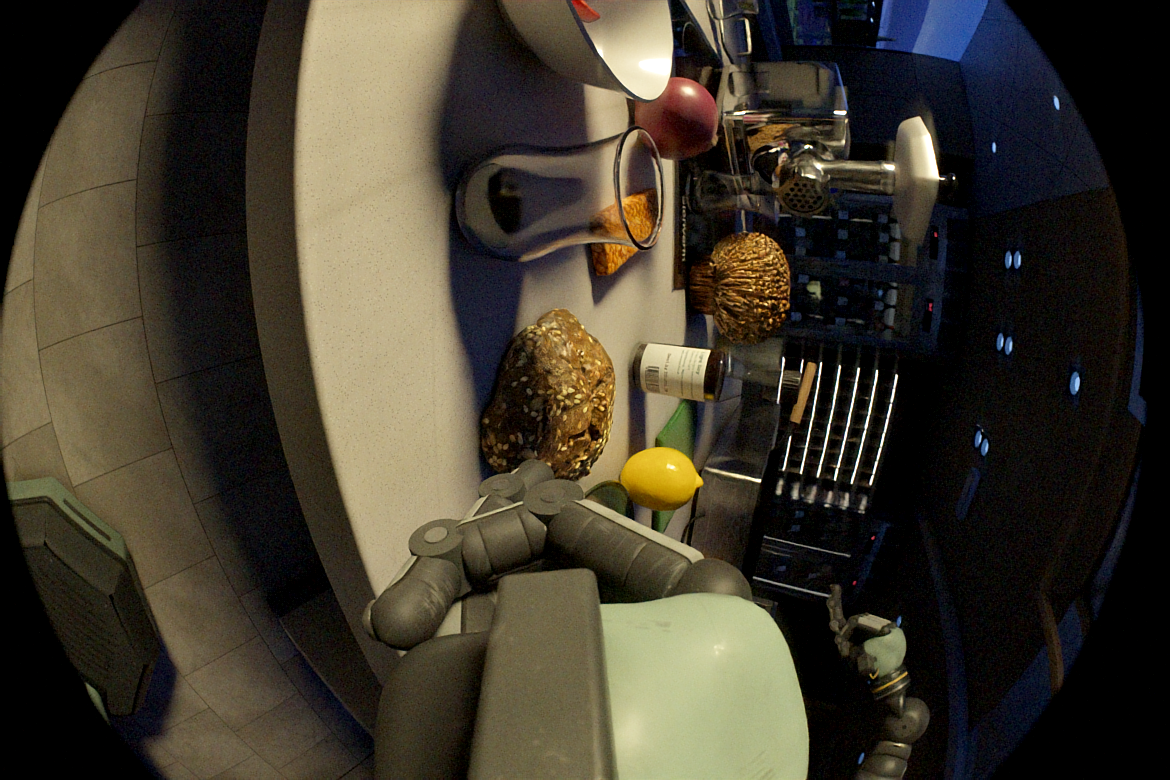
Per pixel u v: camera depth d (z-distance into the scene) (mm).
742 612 61
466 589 98
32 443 283
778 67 485
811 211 477
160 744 385
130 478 534
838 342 2895
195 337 662
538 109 212
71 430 396
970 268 2094
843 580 3207
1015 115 1065
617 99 288
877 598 3070
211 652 665
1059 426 921
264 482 843
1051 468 939
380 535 165
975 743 623
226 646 709
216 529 726
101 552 358
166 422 616
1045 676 421
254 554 815
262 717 758
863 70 2164
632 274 355
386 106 133
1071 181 690
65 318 366
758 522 718
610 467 374
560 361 227
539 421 218
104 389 475
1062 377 928
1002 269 1567
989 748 487
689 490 353
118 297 483
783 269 438
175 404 634
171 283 591
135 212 475
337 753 984
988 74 1203
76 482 400
